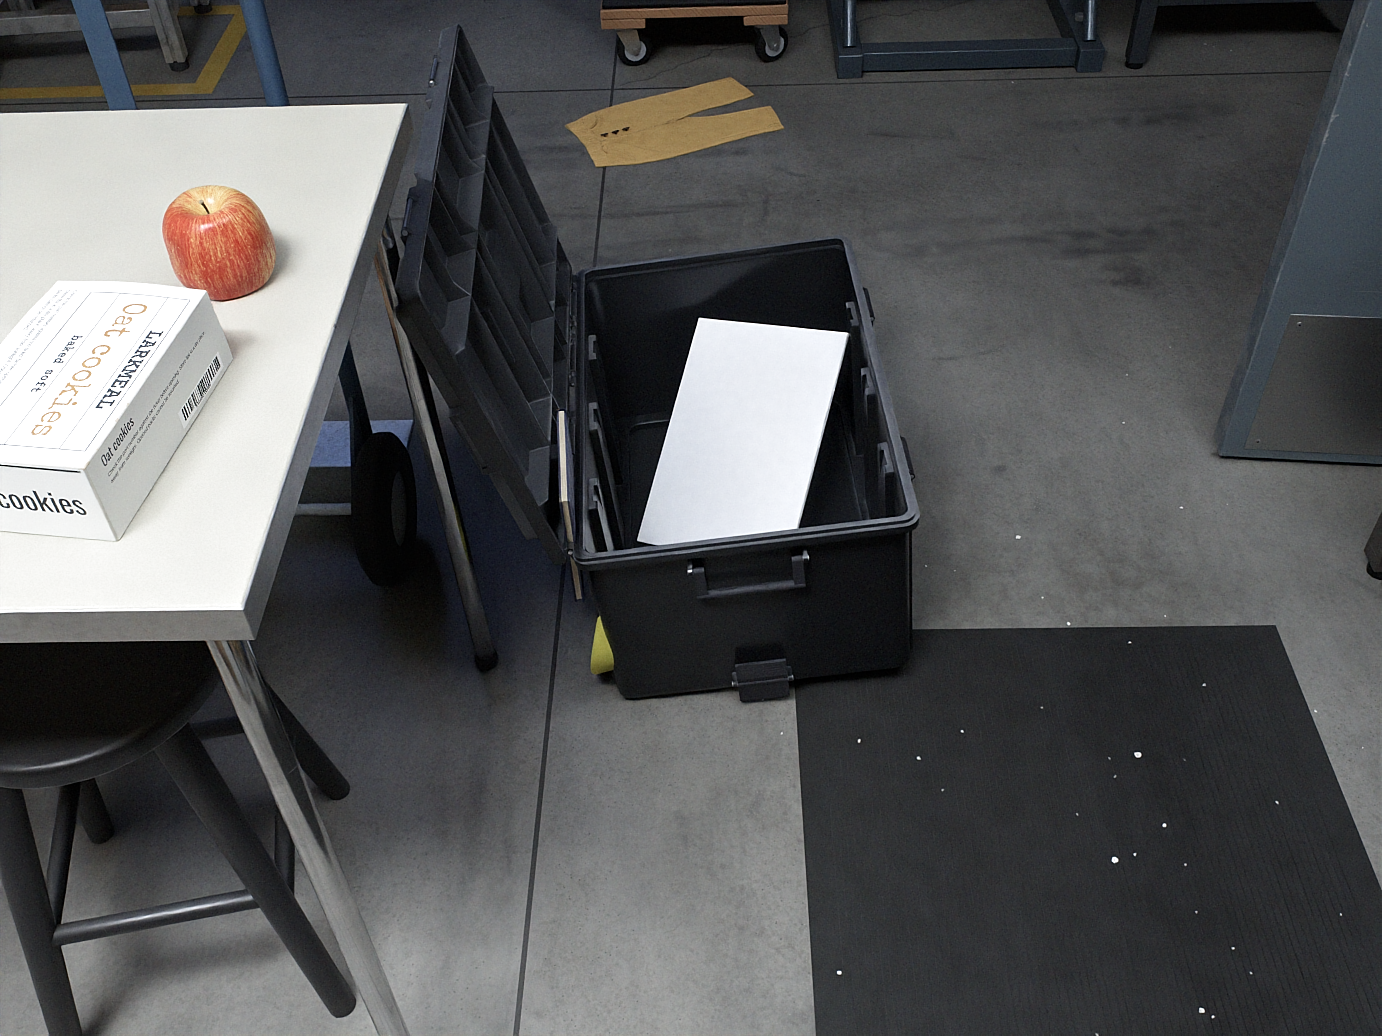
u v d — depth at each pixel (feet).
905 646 5.250
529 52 9.577
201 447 2.848
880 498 5.304
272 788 3.082
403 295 3.957
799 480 5.693
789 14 9.880
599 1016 4.470
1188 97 8.792
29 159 3.755
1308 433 6.104
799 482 5.691
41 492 2.580
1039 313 7.167
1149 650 5.491
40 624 2.557
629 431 6.530
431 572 5.953
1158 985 4.476
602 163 8.406
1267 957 4.530
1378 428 6.039
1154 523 6.021
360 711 5.414
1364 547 5.874
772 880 4.810
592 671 5.290
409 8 10.173
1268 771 5.060
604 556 4.747
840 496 6.073
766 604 5.017
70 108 9.200
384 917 4.756
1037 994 4.464
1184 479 6.218
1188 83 8.928
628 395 6.508
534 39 9.724
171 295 2.912
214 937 4.723
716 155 8.461
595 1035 4.424
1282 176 8.063
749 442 5.855
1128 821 4.923
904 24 9.698
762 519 5.731
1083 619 5.634
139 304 2.889
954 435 6.490
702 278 6.057
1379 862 4.781
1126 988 4.472
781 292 6.131
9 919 4.799
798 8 9.947
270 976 4.611
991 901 4.712
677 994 4.516
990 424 6.539
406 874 4.876
